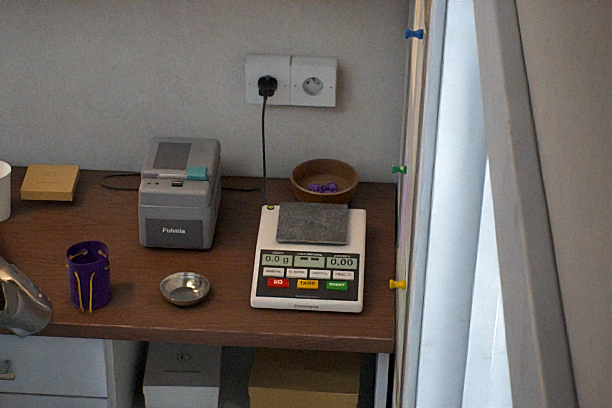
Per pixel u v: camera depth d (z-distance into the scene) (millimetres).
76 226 2689
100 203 2755
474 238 1520
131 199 2769
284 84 2692
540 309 525
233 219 2716
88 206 2746
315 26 2671
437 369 1617
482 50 792
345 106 2757
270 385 2662
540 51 631
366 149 2805
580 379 480
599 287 451
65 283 2539
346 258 2531
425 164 1484
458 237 1521
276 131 2796
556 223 555
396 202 2866
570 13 543
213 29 2687
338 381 2674
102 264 2440
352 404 2660
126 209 2739
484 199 1480
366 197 2787
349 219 2631
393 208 2755
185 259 2605
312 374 2690
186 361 2764
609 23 455
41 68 2753
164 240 2609
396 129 2777
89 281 2444
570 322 508
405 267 1899
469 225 1512
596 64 477
